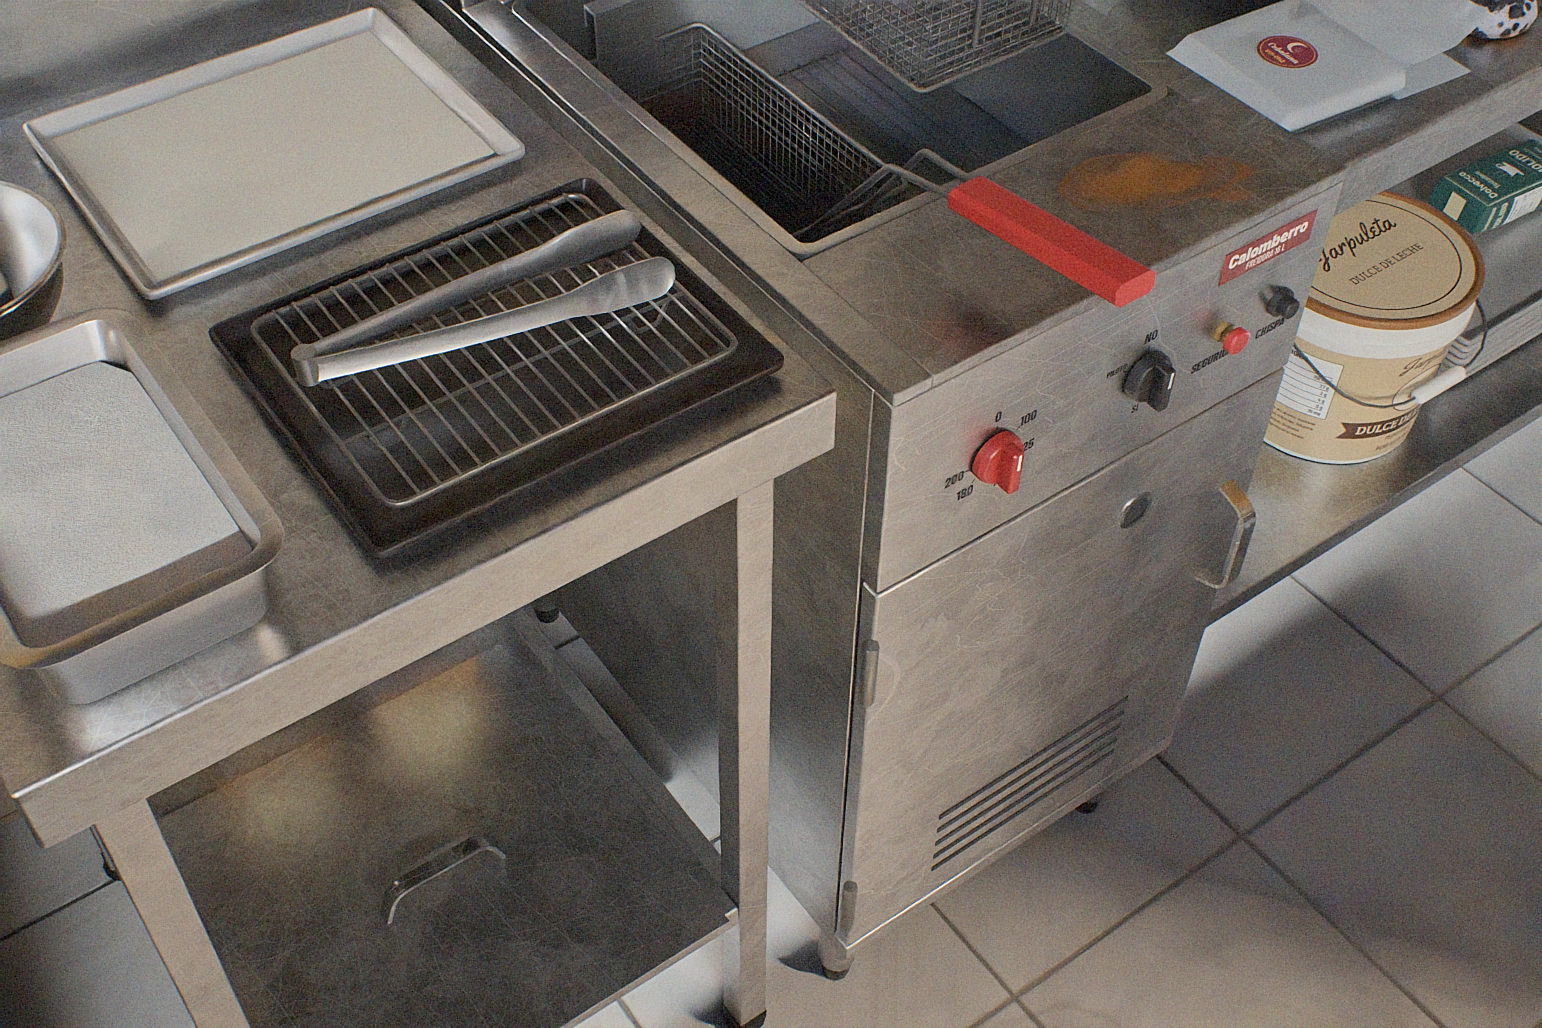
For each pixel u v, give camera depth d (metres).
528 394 1.080
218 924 1.555
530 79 1.384
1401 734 2.037
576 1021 1.523
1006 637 1.437
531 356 1.139
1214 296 1.291
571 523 1.040
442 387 1.083
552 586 1.066
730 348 1.112
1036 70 1.475
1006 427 1.227
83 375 1.068
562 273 1.198
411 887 1.542
